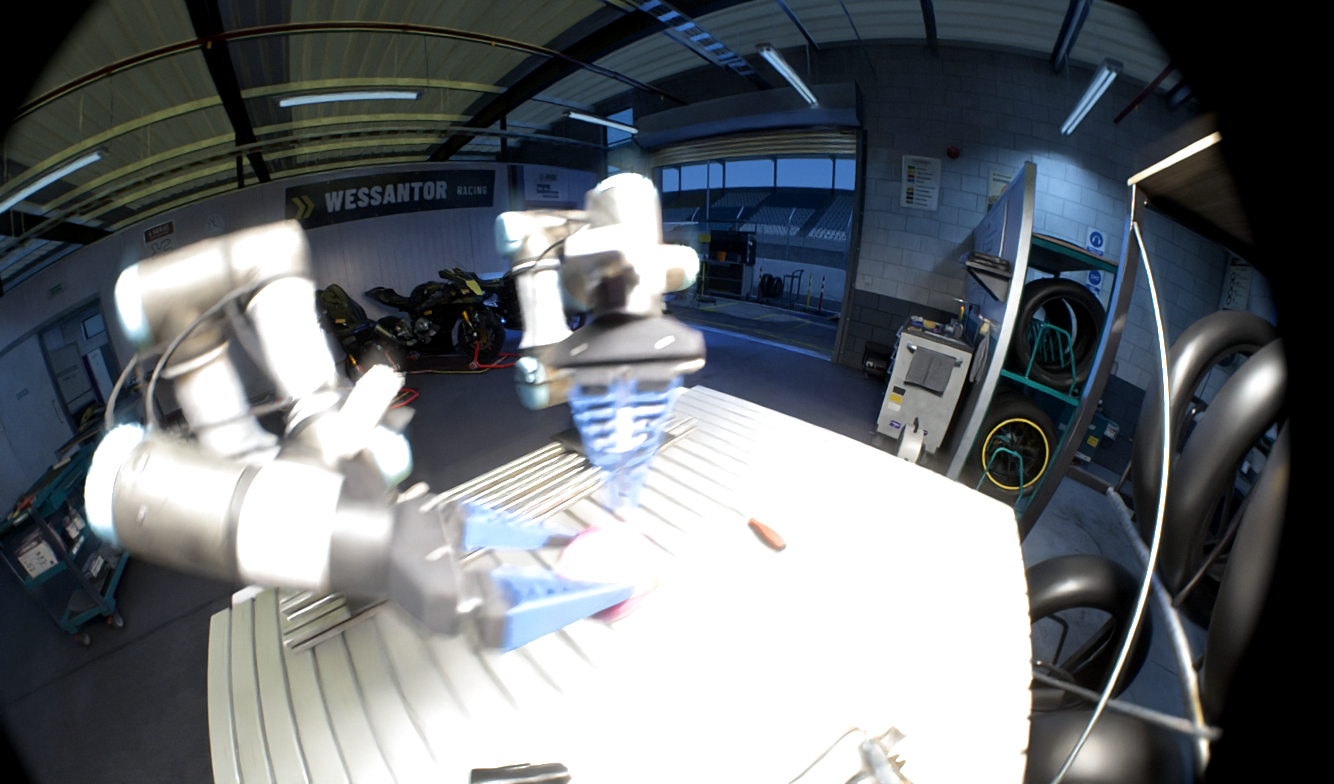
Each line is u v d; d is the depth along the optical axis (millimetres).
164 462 86
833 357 4051
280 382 189
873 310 3529
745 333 5309
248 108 2056
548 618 154
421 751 246
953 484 577
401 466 247
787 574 444
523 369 546
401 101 3624
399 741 251
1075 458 1655
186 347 162
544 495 569
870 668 303
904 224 2833
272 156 3591
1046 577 495
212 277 161
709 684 322
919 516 510
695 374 3601
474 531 226
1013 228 962
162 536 79
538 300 518
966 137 1837
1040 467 1221
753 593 423
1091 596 353
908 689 266
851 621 363
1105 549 964
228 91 1283
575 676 337
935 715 229
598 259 216
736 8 2014
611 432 264
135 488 72
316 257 3395
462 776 231
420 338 3921
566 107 5045
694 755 263
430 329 3849
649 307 264
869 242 3234
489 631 130
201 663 776
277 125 2792
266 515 112
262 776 167
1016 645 255
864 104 2446
